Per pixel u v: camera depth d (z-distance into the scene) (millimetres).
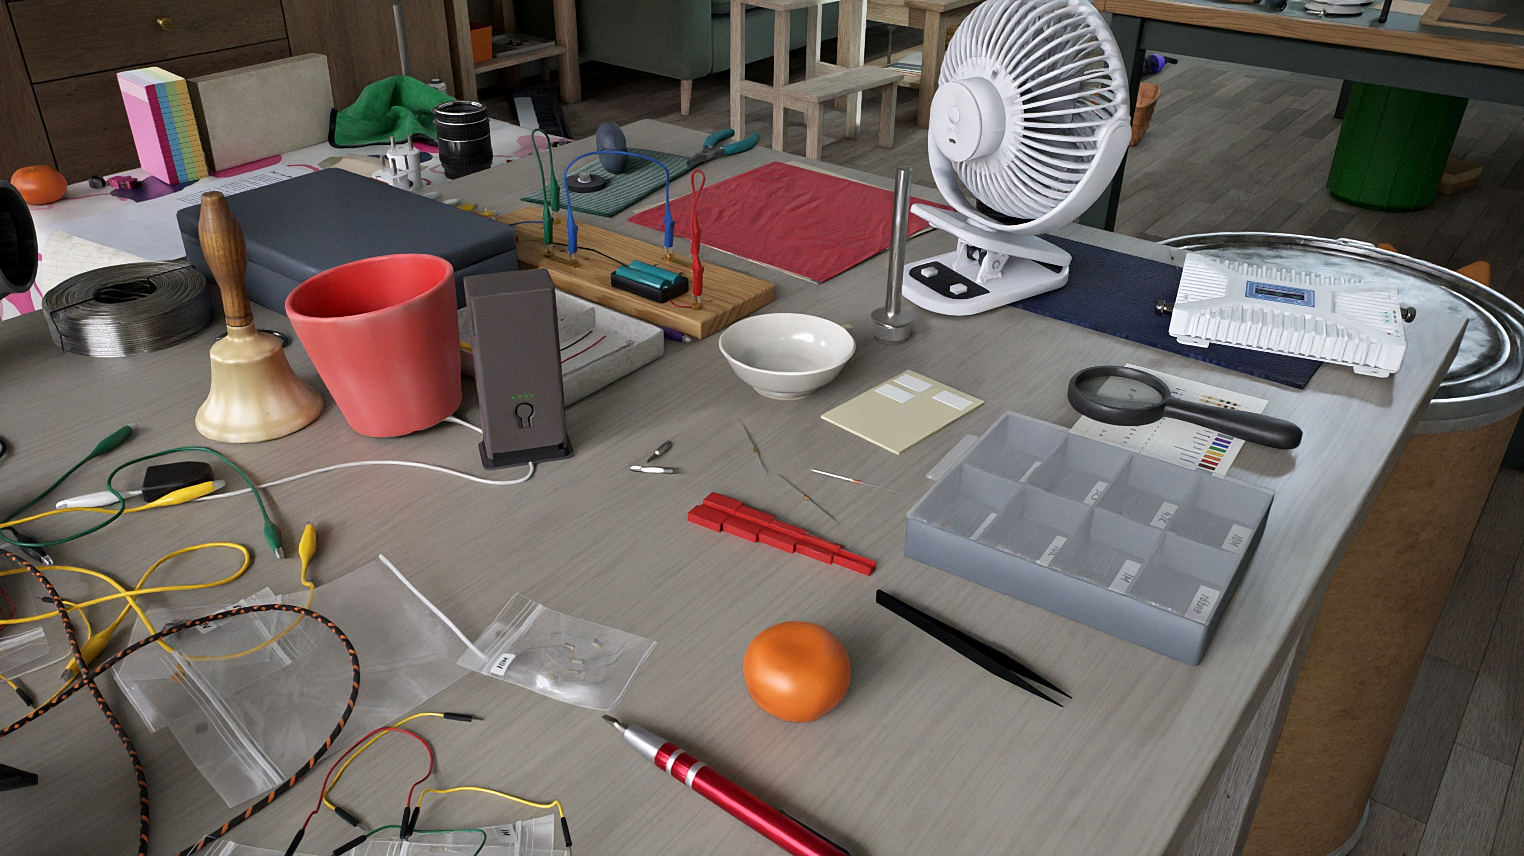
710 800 524
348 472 758
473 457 776
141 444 783
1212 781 572
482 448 782
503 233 970
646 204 1199
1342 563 1161
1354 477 774
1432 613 1248
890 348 925
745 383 871
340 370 752
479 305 706
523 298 713
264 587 656
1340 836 1406
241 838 509
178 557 678
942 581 670
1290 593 667
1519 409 1143
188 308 909
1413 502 1128
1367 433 823
